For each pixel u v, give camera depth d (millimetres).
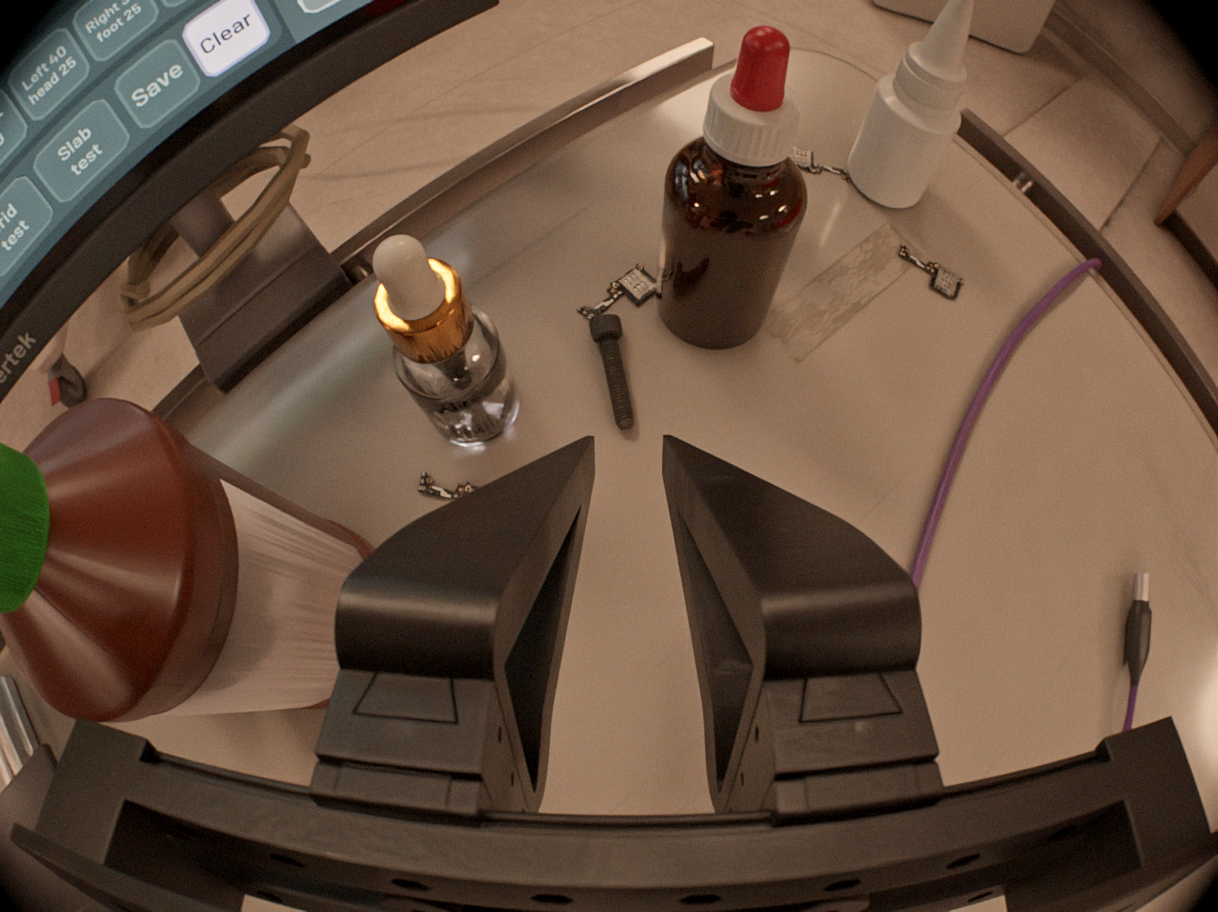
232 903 74
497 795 72
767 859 56
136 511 82
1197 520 193
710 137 135
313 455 208
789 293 219
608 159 237
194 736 184
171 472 88
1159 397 207
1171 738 57
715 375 212
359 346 218
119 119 150
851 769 63
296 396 214
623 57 1290
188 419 249
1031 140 1239
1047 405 207
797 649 71
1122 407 206
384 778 64
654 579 196
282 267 243
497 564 82
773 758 64
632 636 191
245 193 1225
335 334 220
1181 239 1163
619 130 241
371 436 209
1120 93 1335
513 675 108
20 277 157
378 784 63
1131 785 54
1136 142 1273
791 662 71
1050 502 198
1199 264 1148
